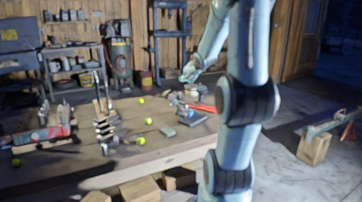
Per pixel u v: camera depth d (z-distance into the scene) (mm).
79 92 3843
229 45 432
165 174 1233
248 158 506
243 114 404
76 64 3857
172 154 793
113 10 3823
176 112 989
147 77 3846
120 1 3820
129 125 927
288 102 3457
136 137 831
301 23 4286
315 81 4806
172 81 4611
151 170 823
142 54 4389
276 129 2565
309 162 1878
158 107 1126
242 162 501
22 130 681
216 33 607
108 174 738
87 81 3546
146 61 4484
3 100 3224
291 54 4466
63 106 892
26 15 3179
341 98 3692
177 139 820
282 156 2036
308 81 4784
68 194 690
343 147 2161
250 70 395
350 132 2476
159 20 4299
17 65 2883
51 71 3265
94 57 3968
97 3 3648
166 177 1210
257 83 400
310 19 4600
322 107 3265
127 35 3766
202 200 590
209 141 863
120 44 3577
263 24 383
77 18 3584
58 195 673
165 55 4640
